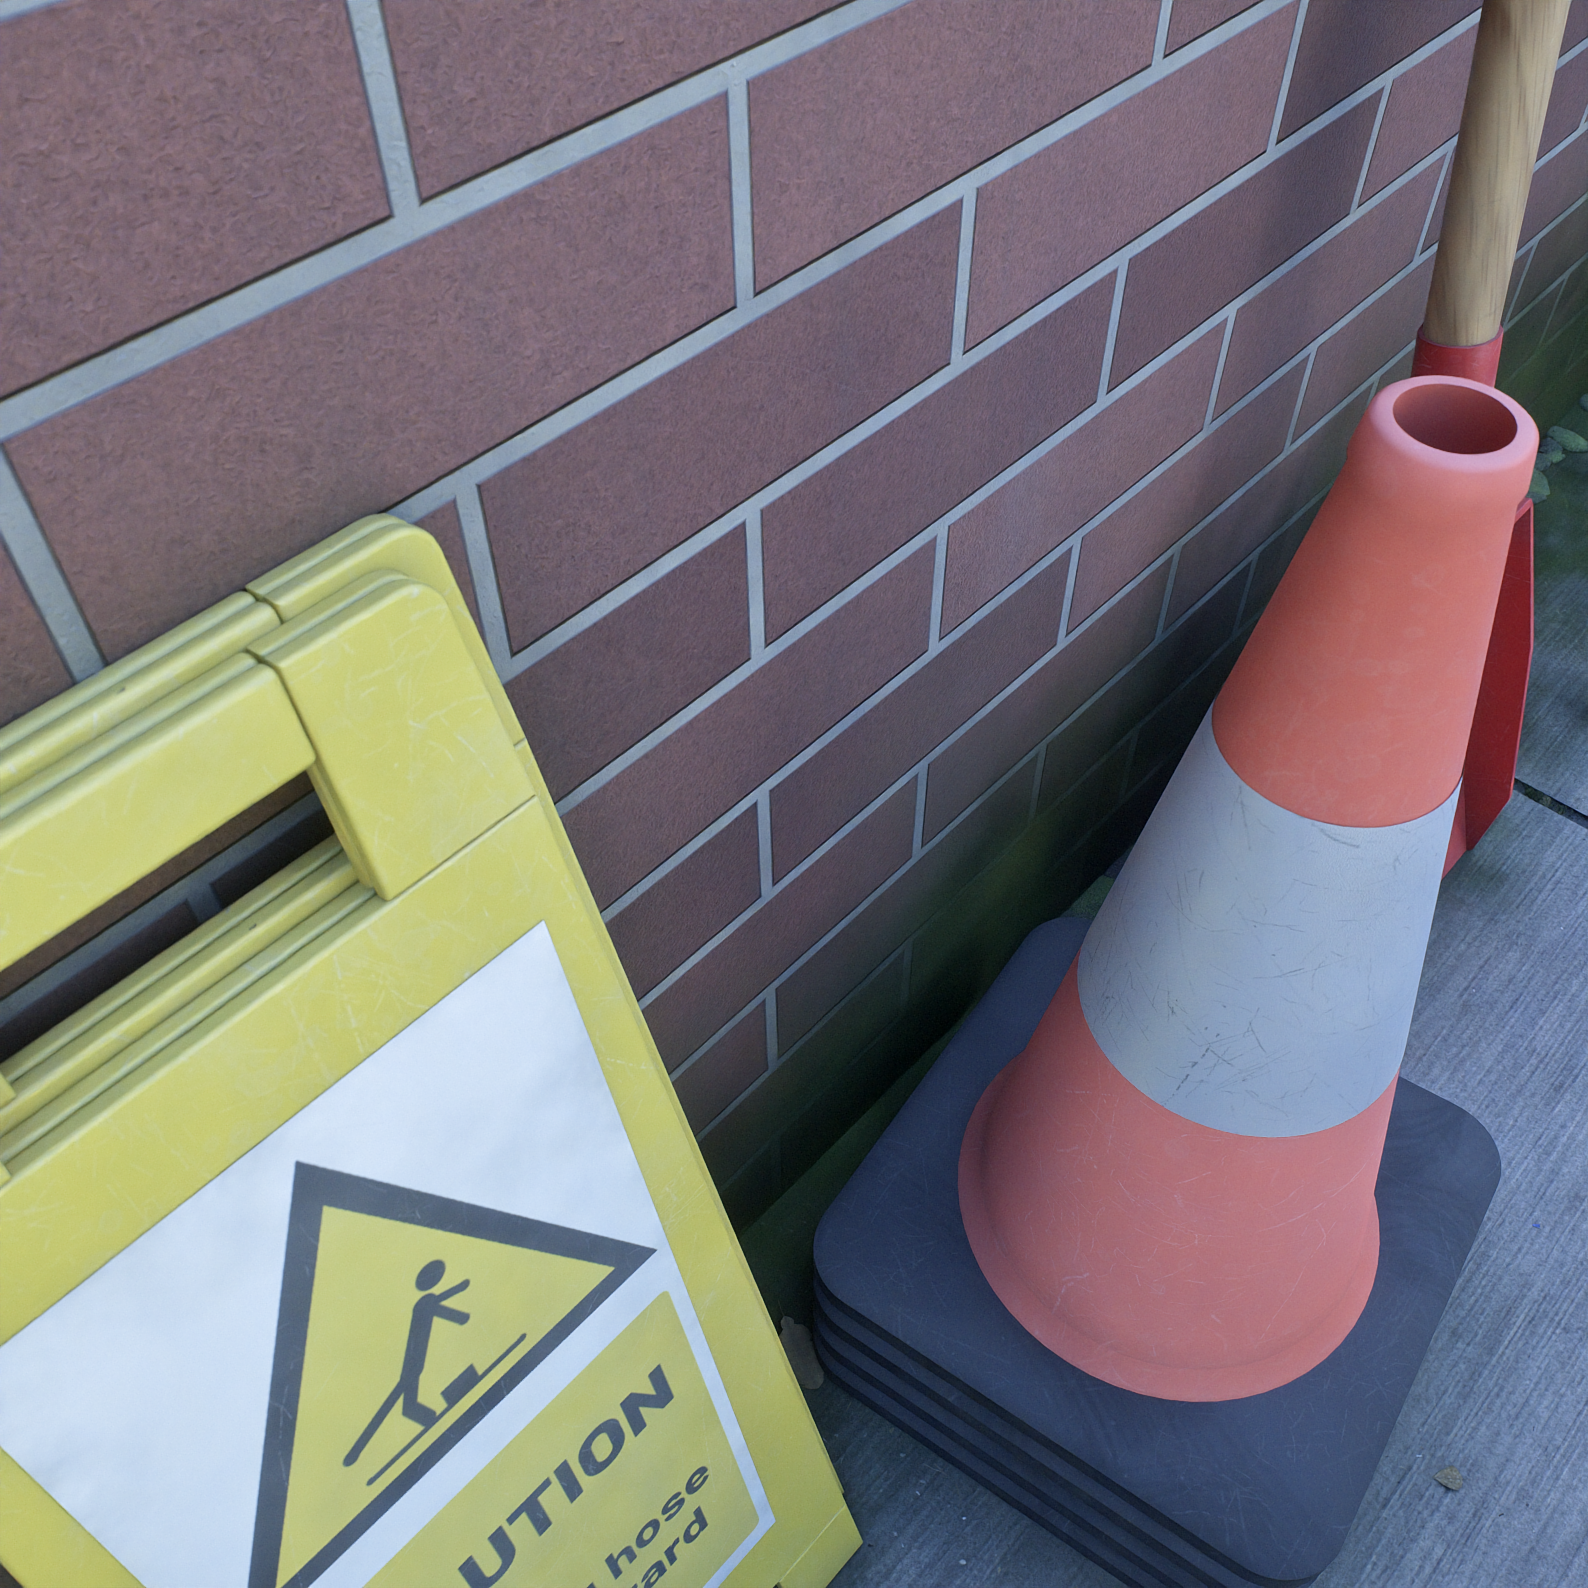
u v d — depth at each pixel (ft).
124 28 0.976
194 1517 1.460
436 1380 1.645
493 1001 1.501
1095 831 3.372
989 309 1.924
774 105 1.450
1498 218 2.281
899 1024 3.065
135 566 1.188
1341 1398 2.377
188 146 1.047
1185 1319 2.284
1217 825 1.763
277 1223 1.402
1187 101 2.024
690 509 1.678
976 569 2.273
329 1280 1.476
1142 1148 2.101
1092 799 3.241
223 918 1.363
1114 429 2.379
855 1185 2.628
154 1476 1.405
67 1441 1.319
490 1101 1.549
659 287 1.461
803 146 1.510
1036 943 2.954
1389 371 3.242
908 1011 3.065
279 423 1.219
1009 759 2.767
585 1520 1.959
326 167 1.133
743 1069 2.592
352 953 1.354
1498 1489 2.684
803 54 1.444
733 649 1.889
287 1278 1.436
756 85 1.419
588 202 1.340
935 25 1.564
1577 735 3.859
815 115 1.500
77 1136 1.221
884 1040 3.048
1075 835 3.281
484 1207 1.601
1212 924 1.826
